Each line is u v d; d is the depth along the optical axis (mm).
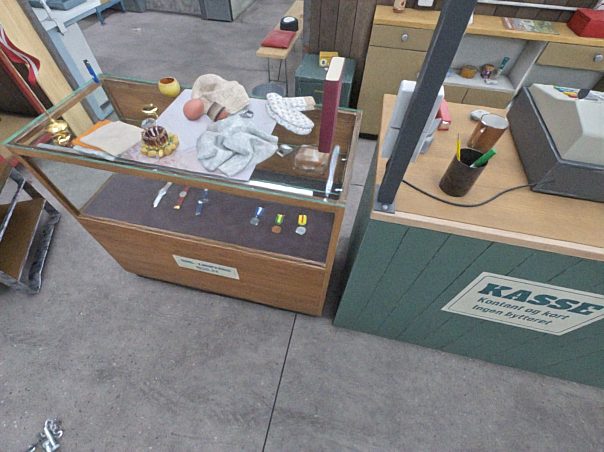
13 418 1229
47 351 1394
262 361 1384
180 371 1351
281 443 1194
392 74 1968
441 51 468
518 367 1364
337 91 736
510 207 768
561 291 833
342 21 2012
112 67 3181
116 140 892
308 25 2074
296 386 1322
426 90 520
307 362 1385
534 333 1070
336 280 1652
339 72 746
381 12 1806
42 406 1257
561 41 1631
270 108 991
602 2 1622
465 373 1368
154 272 1481
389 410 1271
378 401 1292
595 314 884
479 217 745
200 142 850
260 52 2404
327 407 1274
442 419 1255
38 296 1562
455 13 426
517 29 1659
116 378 1329
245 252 1094
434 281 947
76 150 874
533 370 1354
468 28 1680
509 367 1387
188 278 1439
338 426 1233
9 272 1464
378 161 873
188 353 1400
